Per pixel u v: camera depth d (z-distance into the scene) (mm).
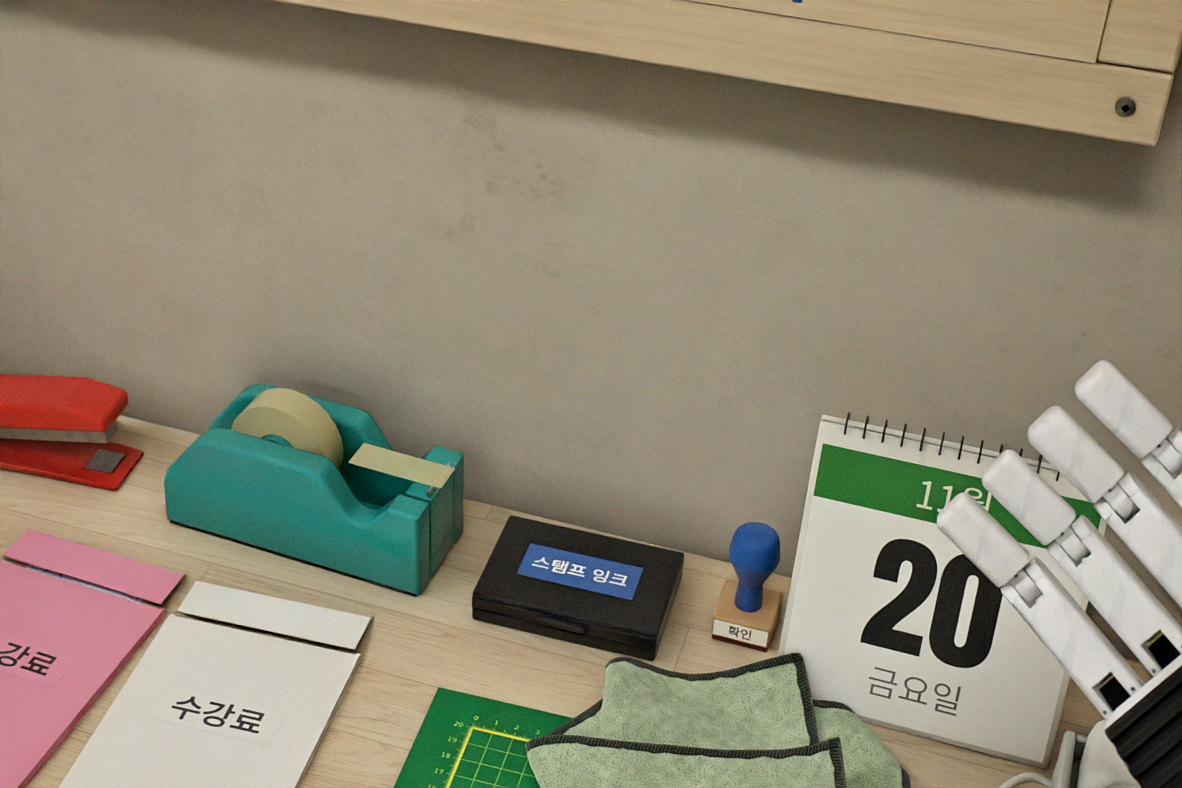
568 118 780
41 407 897
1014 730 764
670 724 761
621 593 828
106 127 872
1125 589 521
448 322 863
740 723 777
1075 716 794
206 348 928
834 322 789
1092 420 770
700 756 742
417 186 827
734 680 795
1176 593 513
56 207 911
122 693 782
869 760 754
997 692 761
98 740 758
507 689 798
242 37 816
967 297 759
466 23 736
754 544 798
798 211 765
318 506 842
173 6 820
